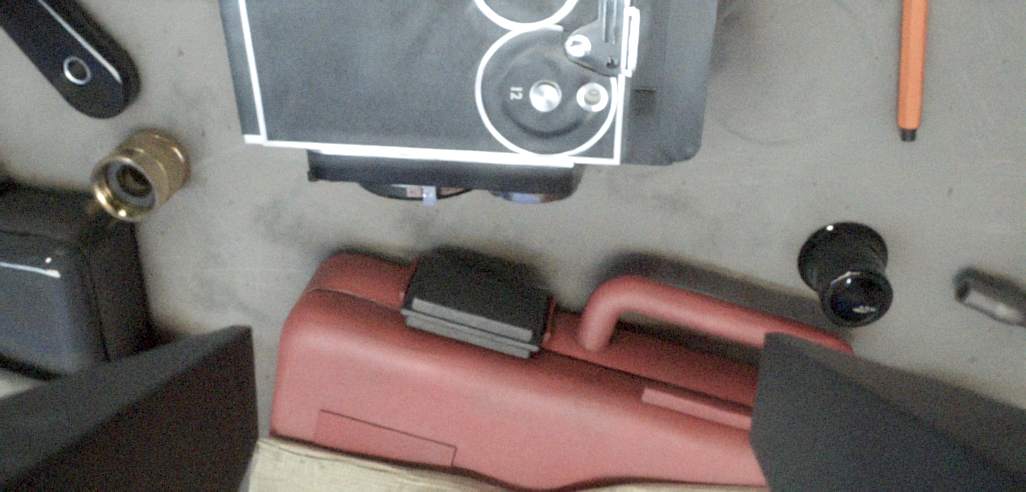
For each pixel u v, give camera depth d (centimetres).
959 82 30.7
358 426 35.0
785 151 33.0
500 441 34.6
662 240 35.7
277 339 41.3
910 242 34.3
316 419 35.3
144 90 35.2
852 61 30.8
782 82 31.6
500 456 35.0
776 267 35.7
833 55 30.8
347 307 34.0
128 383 5.0
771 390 6.7
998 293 33.4
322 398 34.6
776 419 6.6
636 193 34.7
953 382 37.5
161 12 33.4
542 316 35.1
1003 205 32.9
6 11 32.8
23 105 36.4
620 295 34.0
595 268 36.8
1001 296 33.3
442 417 34.3
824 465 5.8
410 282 35.7
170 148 35.8
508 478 35.6
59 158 37.5
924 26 29.2
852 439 5.5
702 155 33.5
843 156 32.8
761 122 32.5
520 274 37.5
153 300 41.1
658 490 33.9
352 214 37.0
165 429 5.1
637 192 34.7
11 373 36.2
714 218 34.9
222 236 38.6
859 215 33.9
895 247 34.5
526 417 33.7
